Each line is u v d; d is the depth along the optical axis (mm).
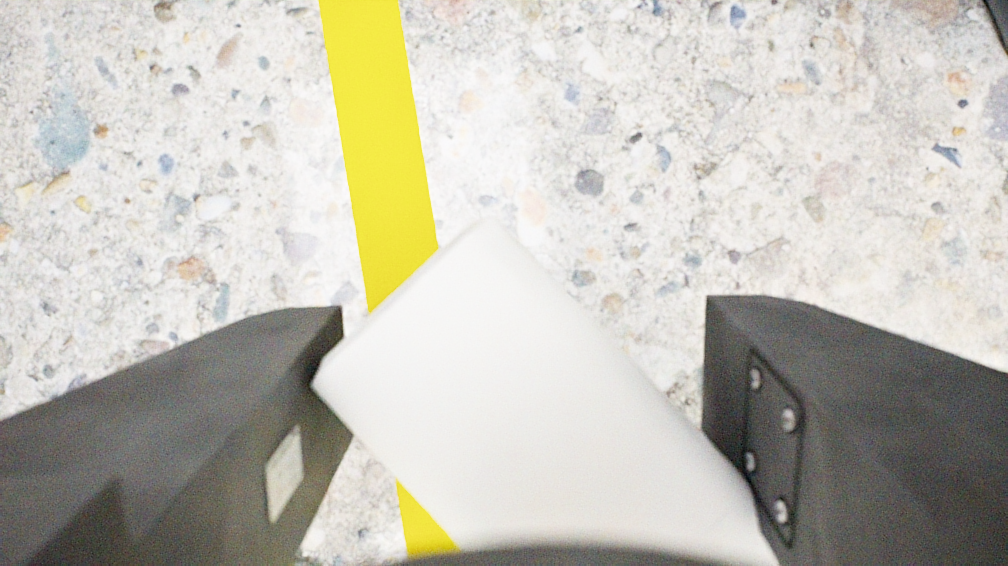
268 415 88
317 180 168
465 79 169
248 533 81
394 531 165
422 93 169
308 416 104
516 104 168
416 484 101
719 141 167
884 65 167
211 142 169
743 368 104
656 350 166
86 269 168
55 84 170
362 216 168
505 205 167
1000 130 166
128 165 169
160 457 72
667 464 99
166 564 62
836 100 167
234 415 82
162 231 169
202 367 98
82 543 51
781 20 168
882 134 167
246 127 169
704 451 101
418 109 168
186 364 99
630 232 167
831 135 167
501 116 168
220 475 74
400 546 165
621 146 167
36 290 169
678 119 167
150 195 169
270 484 87
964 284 165
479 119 168
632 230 167
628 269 166
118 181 169
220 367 97
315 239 168
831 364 91
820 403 80
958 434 72
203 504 70
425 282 100
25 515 50
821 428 78
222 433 77
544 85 168
